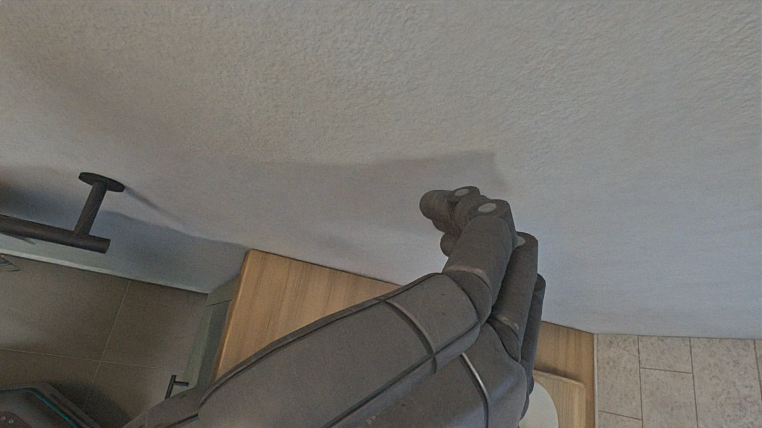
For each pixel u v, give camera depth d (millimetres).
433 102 157
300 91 164
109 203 392
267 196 296
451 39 125
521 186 213
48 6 140
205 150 235
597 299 449
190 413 79
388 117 171
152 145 240
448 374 92
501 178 208
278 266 490
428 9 116
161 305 1200
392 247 377
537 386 495
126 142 243
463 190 148
